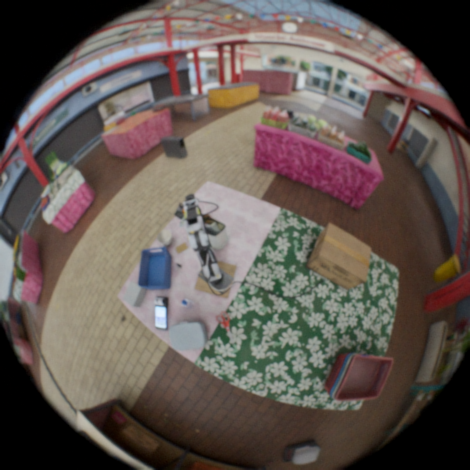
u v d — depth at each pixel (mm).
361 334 747
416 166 4251
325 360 696
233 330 830
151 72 4643
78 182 1985
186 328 731
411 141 4410
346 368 526
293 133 1914
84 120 3418
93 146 4808
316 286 950
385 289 886
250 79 7541
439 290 1002
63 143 2996
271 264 1035
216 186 1409
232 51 4529
